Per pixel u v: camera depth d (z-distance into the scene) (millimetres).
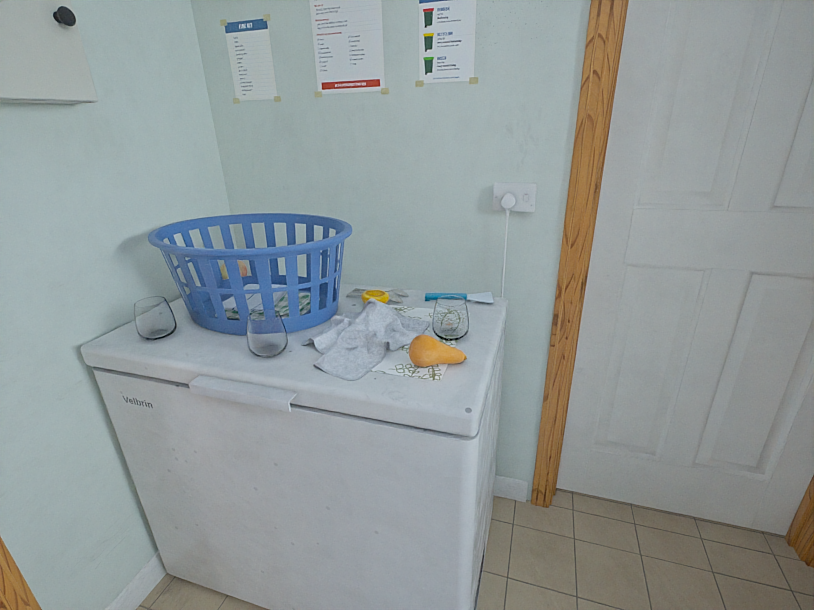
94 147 1054
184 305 1245
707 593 1285
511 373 1431
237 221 1284
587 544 1442
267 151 1393
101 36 1044
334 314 1140
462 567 920
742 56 1015
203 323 1084
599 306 1340
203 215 1412
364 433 853
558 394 1386
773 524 1440
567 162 1138
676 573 1343
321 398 847
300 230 1469
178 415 1016
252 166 1431
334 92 1253
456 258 1336
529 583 1329
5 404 927
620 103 1121
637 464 1511
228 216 1275
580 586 1315
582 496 1624
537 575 1350
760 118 1046
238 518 1105
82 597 1139
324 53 1219
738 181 1108
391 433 831
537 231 1230
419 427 822
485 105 1146
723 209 1144
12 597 961
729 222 1149
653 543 1439
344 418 854
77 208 1030
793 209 1099
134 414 1069
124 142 1127
